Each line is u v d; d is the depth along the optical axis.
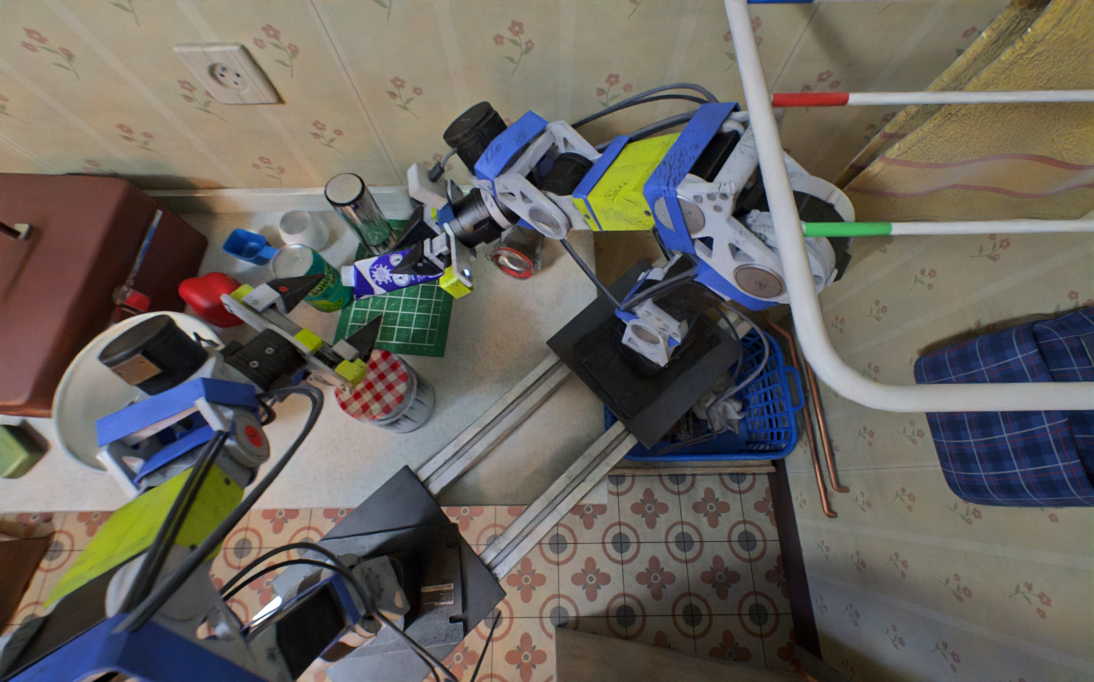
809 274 0.204
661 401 0.603
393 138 0.628
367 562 0.431
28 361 0.514
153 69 0.520
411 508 0.559
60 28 0.473
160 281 0.656
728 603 1.323
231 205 0.745
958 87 0.356
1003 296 0.689
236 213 0.766
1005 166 0.409
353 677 0.499
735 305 1.240
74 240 0.569
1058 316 0.586
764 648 1.284
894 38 0.496
